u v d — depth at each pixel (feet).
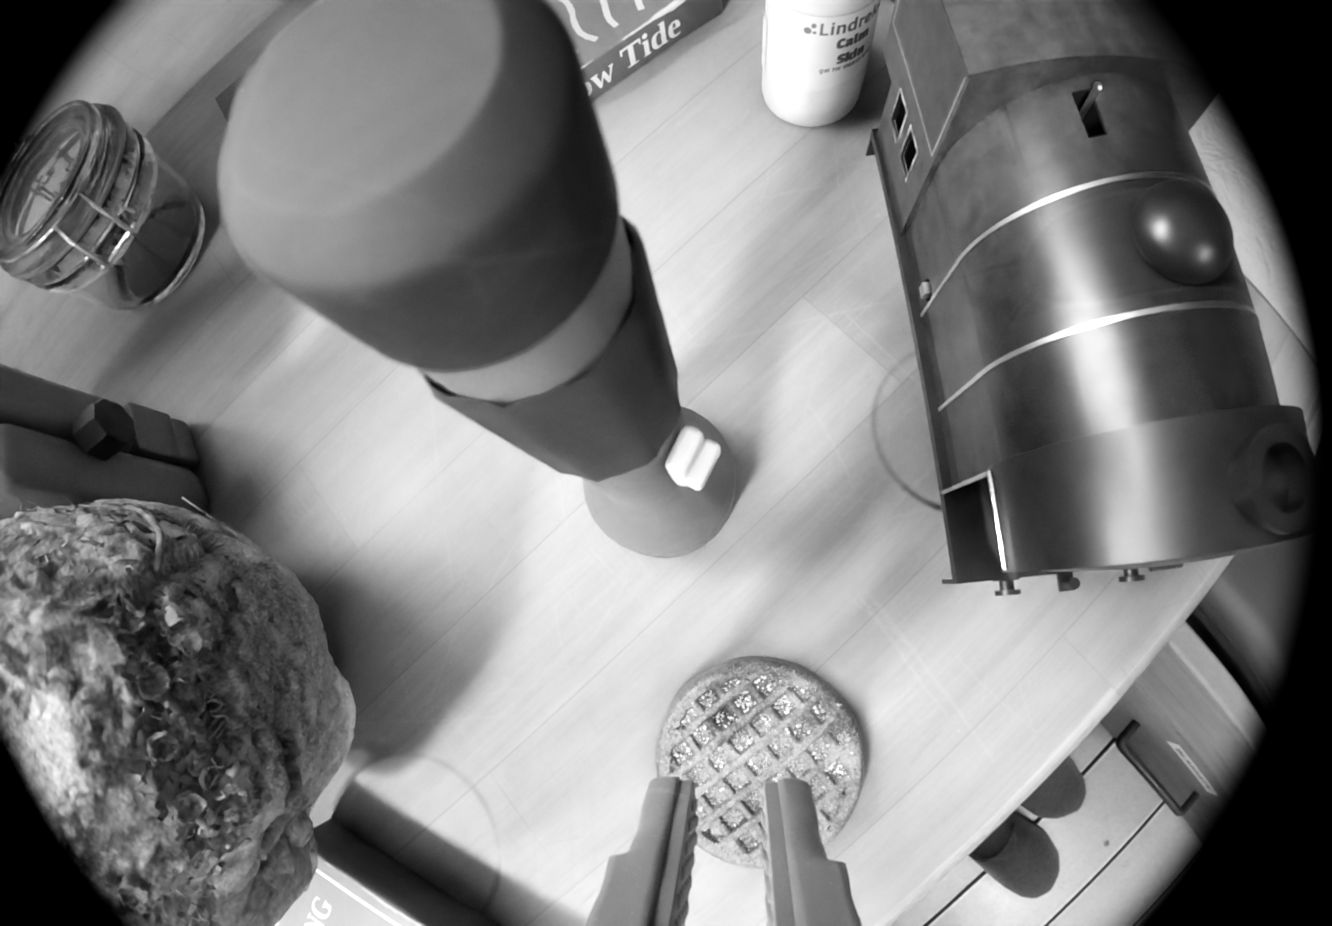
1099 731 2.578
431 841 0.596
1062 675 0.530
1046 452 0.337
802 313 0.642
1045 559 0.337
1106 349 0.320
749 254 0.666
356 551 0.673
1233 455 0.266
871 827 0.533
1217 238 0.280
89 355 0.813
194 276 0.801
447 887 0.584
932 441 0.501
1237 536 0.260
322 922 0.535
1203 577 0.522
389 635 0.647
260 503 0.708
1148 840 2.417
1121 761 2.529
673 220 0.689
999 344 0.383
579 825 0.577
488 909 0.573
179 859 0.334
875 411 0.609
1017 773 0.520
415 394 0.700
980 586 0.560
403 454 0.687
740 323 0.652
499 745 0.605
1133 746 2.330
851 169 0.666
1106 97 0.332
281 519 0.698
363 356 0.723
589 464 0.270
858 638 0.570
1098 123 0.382
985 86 0.355
